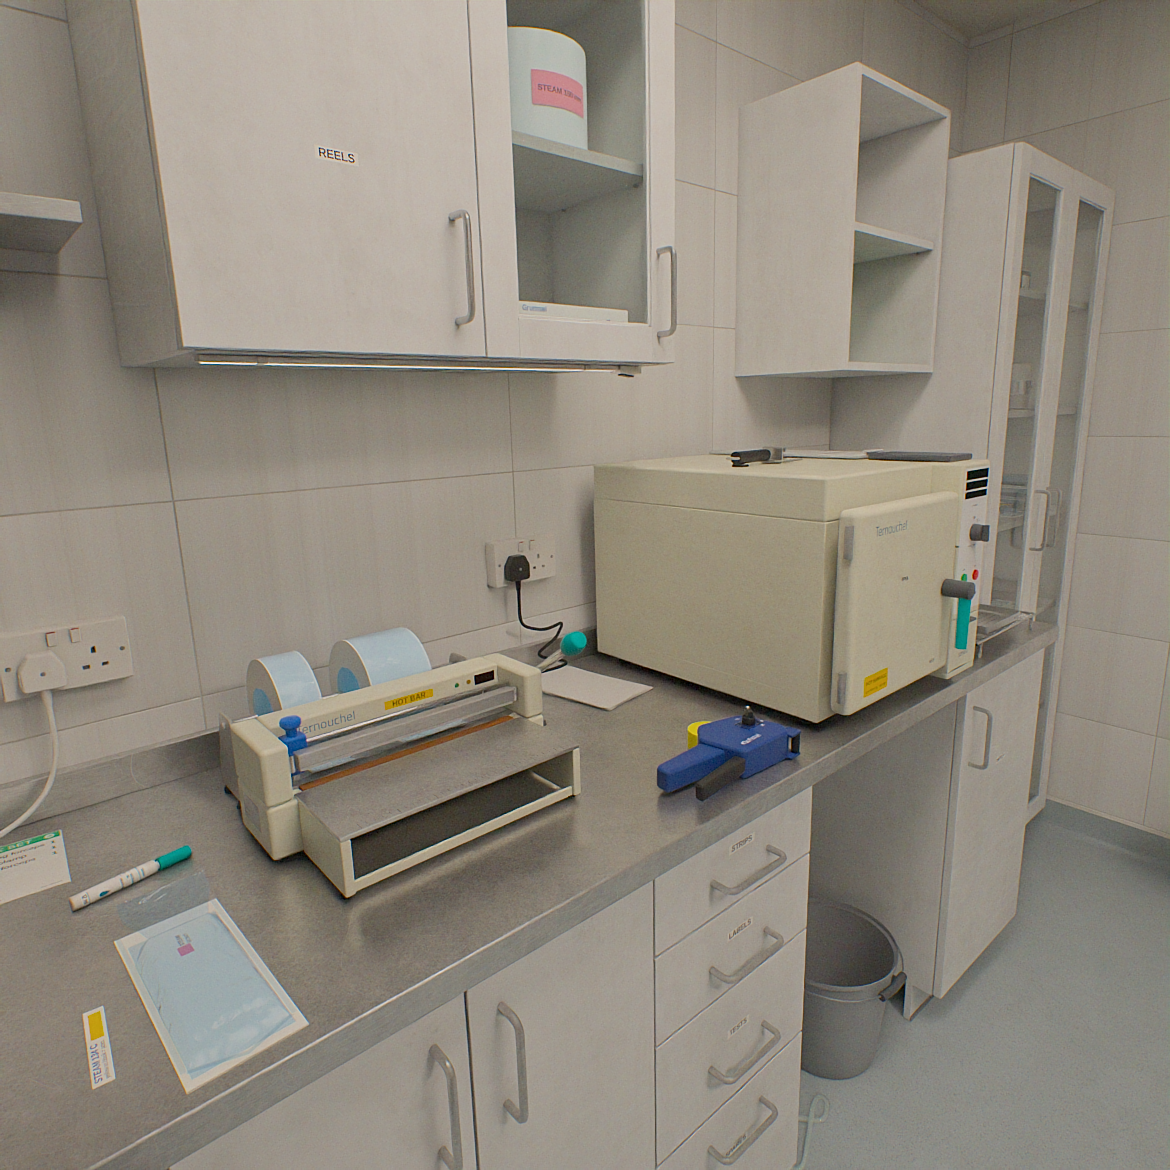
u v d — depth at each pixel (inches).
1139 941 80.05
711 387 71.93
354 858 36.41
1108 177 85.80
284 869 35.66
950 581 52.36
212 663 45.86
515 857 36.17
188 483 43.55
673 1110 42.34
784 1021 49.29
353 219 35.10
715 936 42.55
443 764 38.79
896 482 50.73
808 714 48.89
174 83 29.76
